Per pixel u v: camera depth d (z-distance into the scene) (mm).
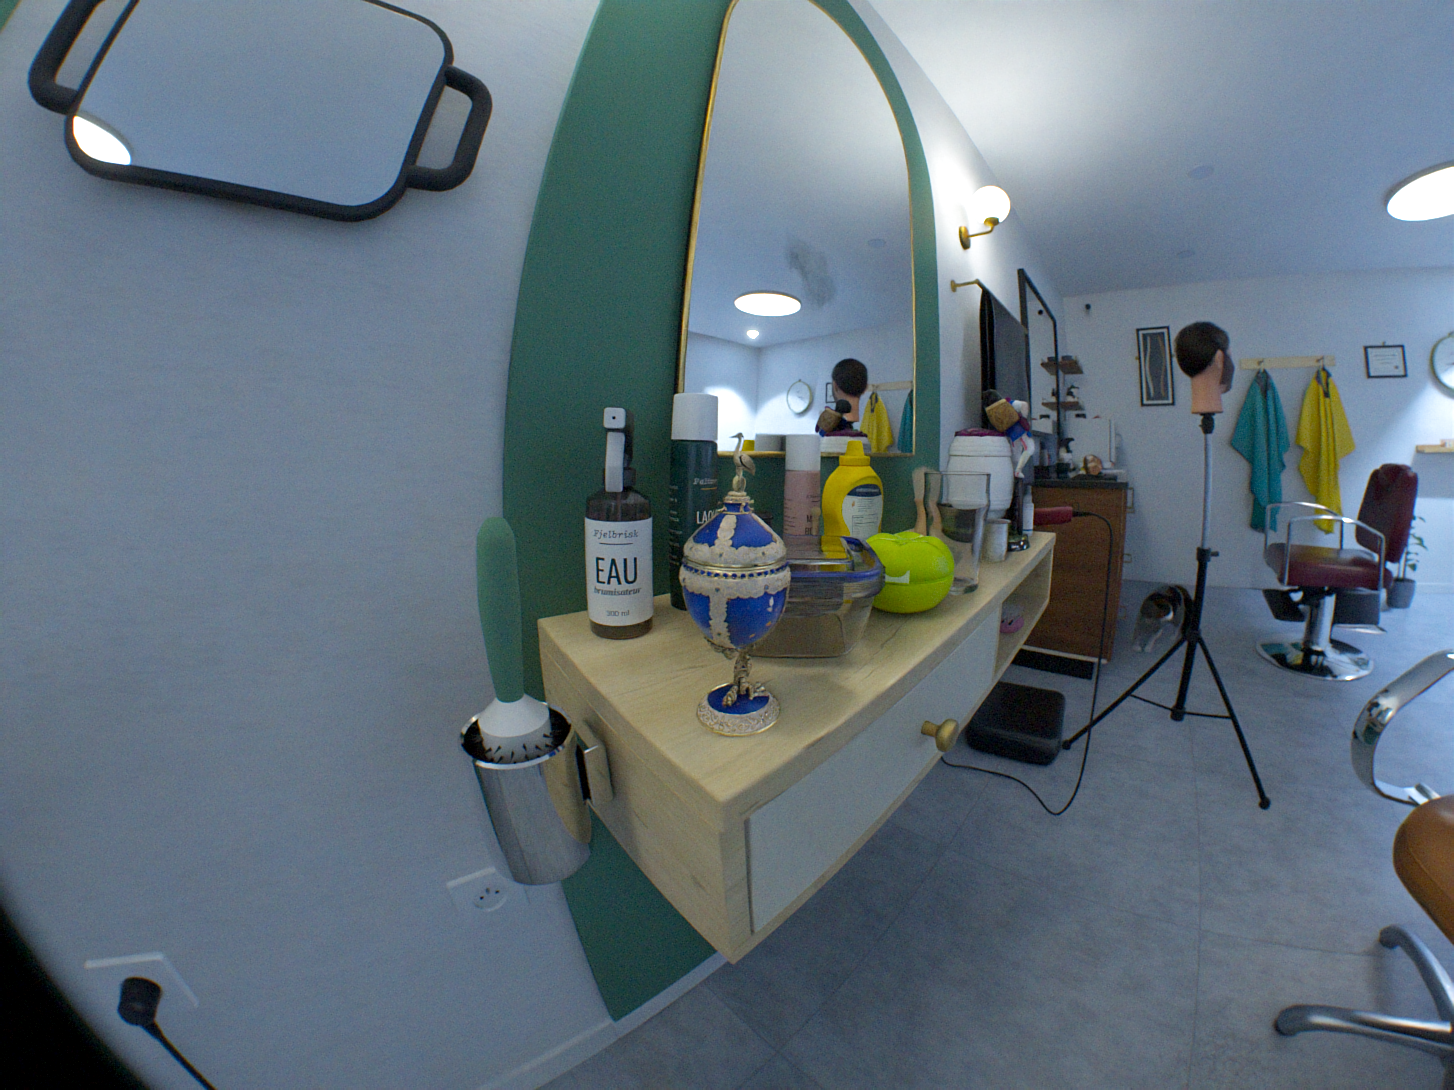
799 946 525
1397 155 854
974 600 477
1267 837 536
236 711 150
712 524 249
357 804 205
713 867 174
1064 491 1659
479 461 346
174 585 132
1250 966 276
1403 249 1384
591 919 330
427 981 177
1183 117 1166
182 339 146
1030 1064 253
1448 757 420
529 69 351
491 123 331
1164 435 2731
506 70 332
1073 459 2602
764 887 188
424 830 243
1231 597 2132
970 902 609
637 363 462
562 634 336
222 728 137
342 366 251
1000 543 649
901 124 999
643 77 445
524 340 364
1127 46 943
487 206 341
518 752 198
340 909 153
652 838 217
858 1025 361
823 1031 351
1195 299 2595
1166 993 299
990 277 1572
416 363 301
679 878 197
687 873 191
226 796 120
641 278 464
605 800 238
